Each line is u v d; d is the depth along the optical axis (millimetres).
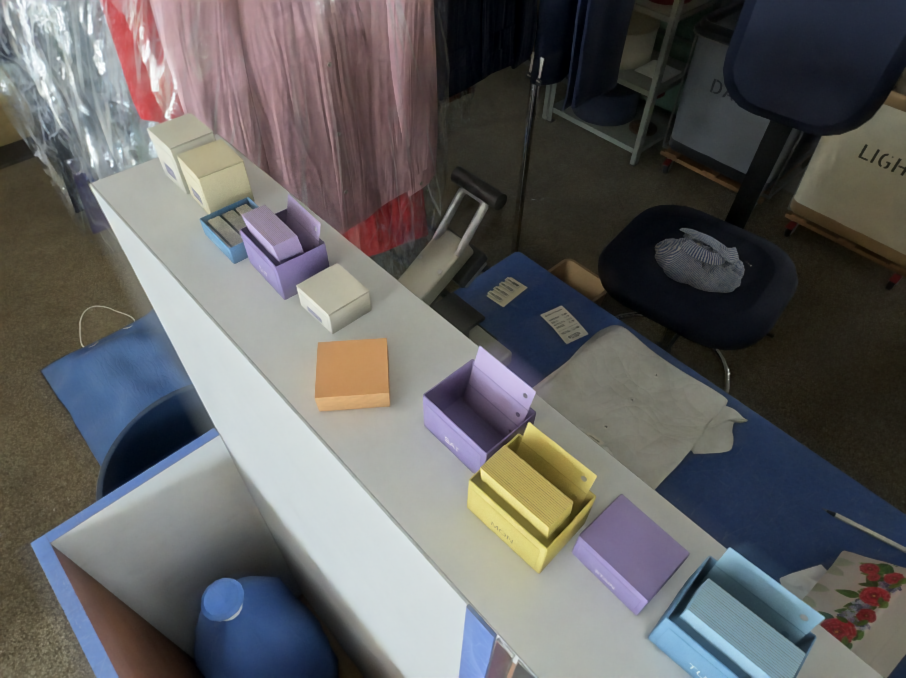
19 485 1962
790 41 1350
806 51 1342
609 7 1322
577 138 3361
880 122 2280
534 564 402
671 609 355
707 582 347
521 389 440
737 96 1498
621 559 385
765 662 320
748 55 1421
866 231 2535
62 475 1987
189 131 647
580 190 3049
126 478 1651
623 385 1167
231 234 602
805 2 1290
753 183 1644
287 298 568
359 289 543
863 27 1253
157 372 2192
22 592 1747
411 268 1006
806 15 1303
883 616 806
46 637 1671
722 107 2726
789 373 2316
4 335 2369
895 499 1984
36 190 2970
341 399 474
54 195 2947
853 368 2337
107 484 1562
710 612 336
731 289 1499
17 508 1911
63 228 2789
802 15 1307
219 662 1129
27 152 3123
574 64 1371
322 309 526
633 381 1172
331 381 479
